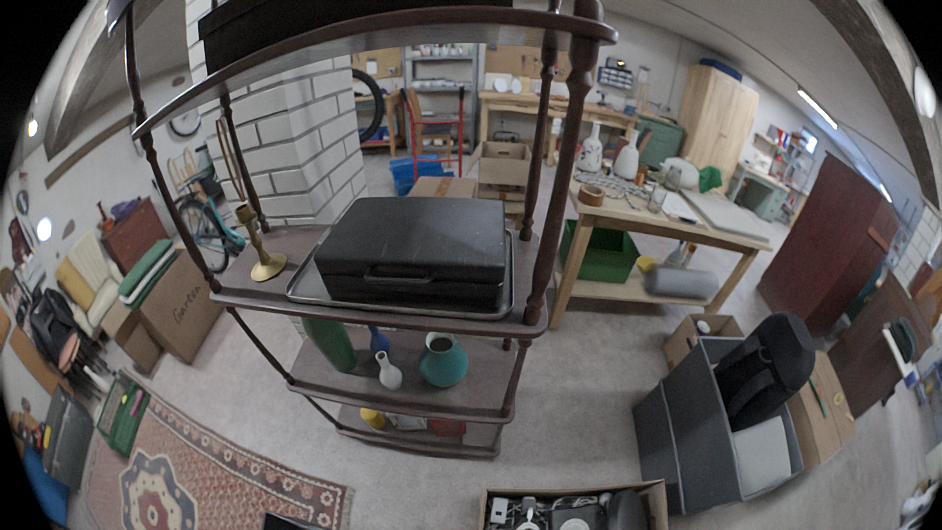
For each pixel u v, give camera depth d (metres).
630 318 1.677
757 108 2.551
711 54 2.236
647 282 1.566
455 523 0.887
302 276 0.469
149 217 1.630
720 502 0.507
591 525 0.637
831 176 0.937
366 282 0.405
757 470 0.490
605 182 1.171
